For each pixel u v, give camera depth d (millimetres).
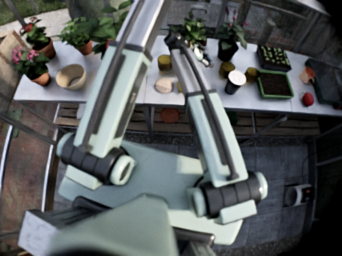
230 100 905
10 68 2006
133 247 85
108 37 743
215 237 443
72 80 1037
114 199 527
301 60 978
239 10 1476
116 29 703
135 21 372
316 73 899
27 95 1042
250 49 1037
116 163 409
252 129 1362
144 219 171
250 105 883
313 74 844
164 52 1067
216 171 385
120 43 368
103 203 524
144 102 943
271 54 966
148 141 1718
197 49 743
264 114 1401
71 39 1006
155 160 568
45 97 1018
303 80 894
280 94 850
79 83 920
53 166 1691
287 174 1417
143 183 542
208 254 326
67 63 1108
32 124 1903
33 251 242
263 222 1260
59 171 1663
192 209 423
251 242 1189
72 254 67
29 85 1074
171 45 649
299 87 896
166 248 96
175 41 646
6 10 3325
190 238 445
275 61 942
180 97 937
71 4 1084
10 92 2070
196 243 412
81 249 69
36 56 838
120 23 760
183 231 460
